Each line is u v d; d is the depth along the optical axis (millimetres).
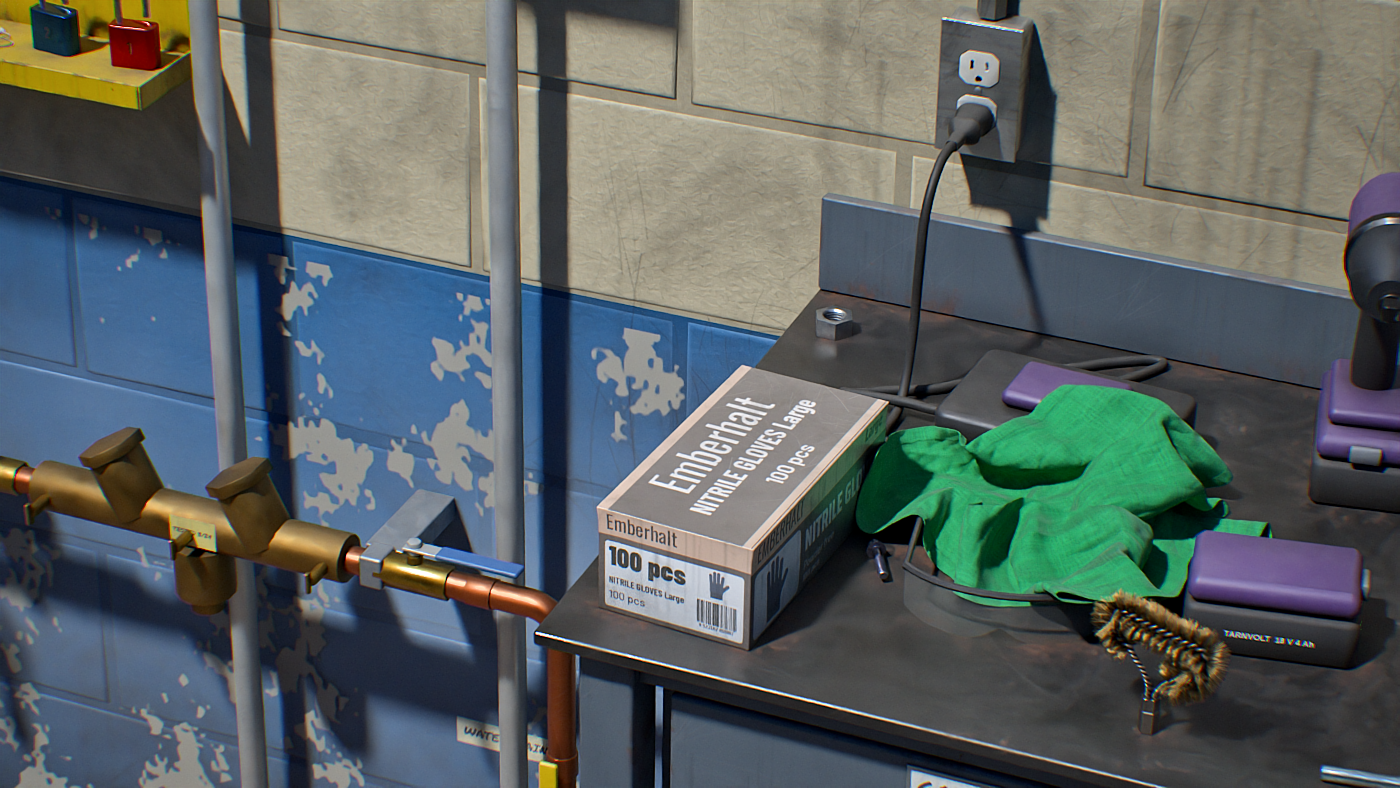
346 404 2934
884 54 2541
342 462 2963
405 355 2879
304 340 2919
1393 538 2299
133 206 2928
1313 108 2414
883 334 2576
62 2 2786
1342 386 2353
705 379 2757
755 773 2186
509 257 2712
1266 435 2434
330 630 3071
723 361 2740
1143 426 2287
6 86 2921
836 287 2636
